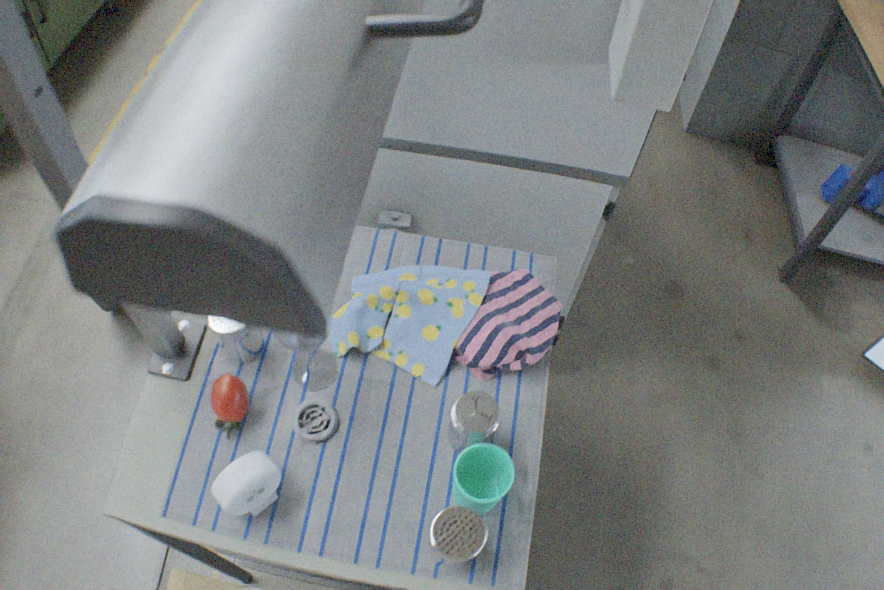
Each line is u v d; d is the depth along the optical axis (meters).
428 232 1.321
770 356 1.872
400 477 0.858
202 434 0.877
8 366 1.763
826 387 1.816
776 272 2.046
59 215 2.080
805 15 1.788
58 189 0.591
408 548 0.807
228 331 0.854
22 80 0.468
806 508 1.608
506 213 1.227
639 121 0.967
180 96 0.270
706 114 2.285
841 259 2.093
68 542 1.500
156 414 0.889
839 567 1.507
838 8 1.663
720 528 1.587
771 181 2.277
